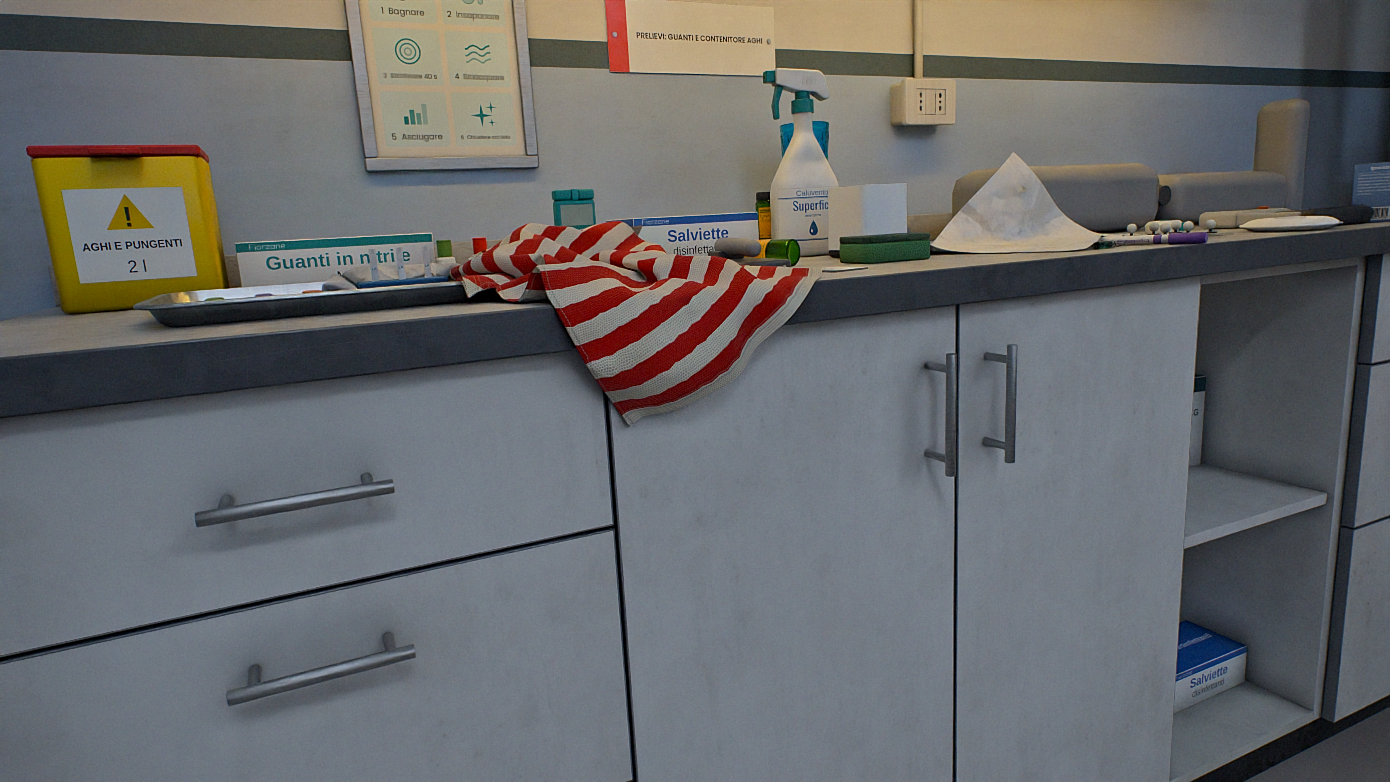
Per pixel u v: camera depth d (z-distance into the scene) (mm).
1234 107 1933
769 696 854
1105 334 988
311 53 1113
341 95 1135
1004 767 1028
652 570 772
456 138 1202
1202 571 1508
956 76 1577
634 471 749
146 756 613
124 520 584
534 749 748
